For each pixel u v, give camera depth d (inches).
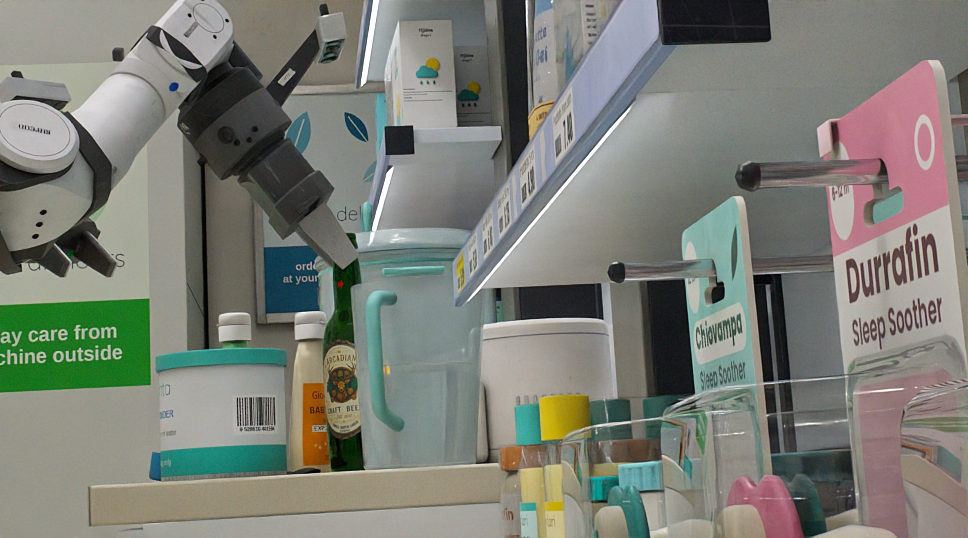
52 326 130.45
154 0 136.48
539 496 46.05
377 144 116.44
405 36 96.44
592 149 30.35
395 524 53.31
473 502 53.70
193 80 63.22
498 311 99.05
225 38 65.20
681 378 55.06
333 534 53.07
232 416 53.99
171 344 131.07
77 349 130.28
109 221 132.51
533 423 46.69
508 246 41.11
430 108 95.74
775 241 46.91
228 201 159.43
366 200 160.40
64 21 135.42
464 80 102.50
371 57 115.74
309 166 64.87
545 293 87.02
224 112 64.66
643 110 29.54
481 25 109.42
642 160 34.09
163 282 131.97
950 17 24.60
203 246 160.33
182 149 134.26
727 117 30.51
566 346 62.82
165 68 62.81
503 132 88.62
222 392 54.08
